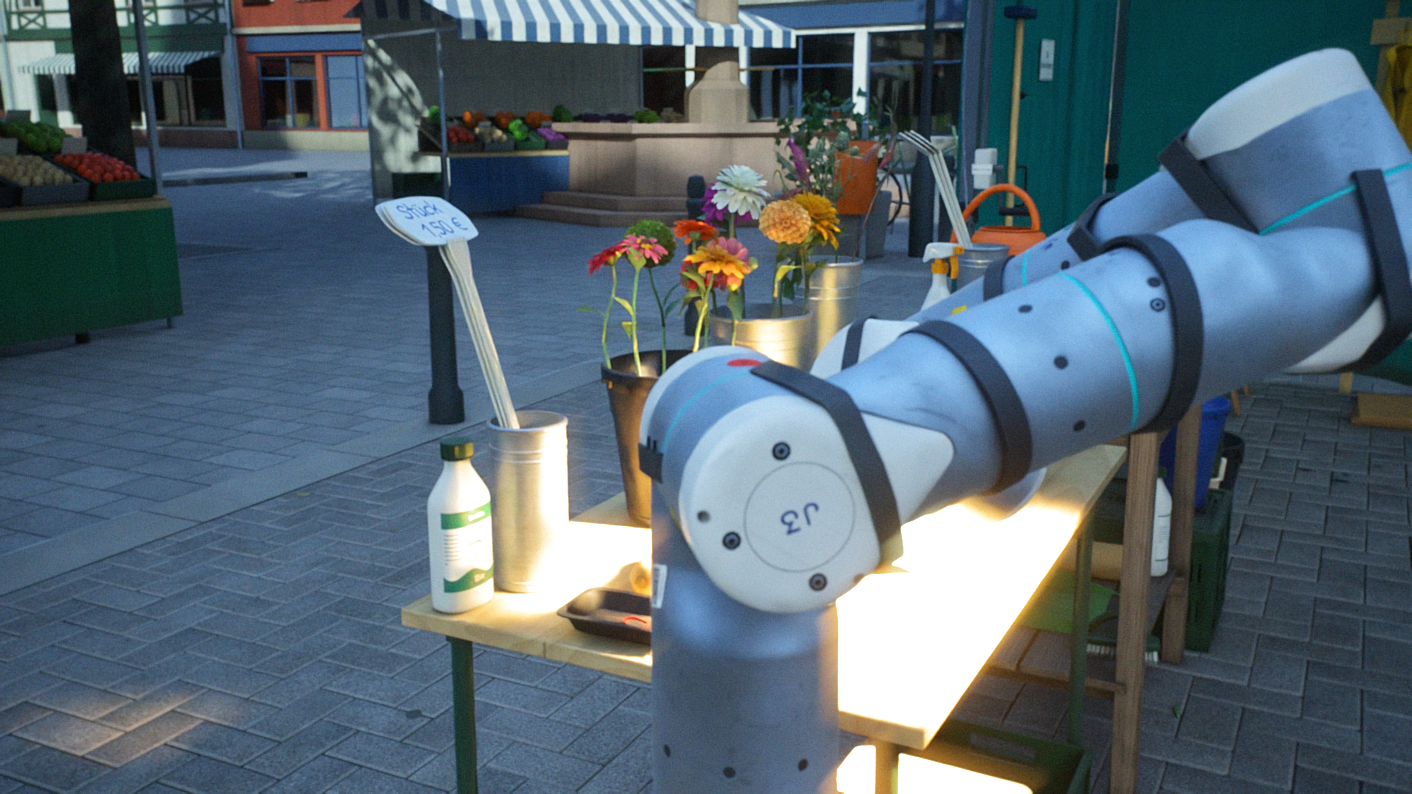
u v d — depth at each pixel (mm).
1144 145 6015
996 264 964
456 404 5251
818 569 683
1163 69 5916
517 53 17509
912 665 1284
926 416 692
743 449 662
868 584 1498
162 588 3500
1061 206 5320
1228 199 801
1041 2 4659
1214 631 3157
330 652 3081
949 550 1611
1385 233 739
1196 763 2547
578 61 18054
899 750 1214
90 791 2481
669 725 798
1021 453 702
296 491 4357
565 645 1336
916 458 684
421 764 2555
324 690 2876
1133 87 5990
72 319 6925
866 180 10173
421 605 1446
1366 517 4031
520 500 1452
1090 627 2479
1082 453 2053
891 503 679
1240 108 779
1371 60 5549
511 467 1445
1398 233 740
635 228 1712
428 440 5004
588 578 1522
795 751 782
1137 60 5960
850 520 681
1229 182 800
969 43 3823
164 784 2507
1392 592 3427
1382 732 2684
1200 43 5835
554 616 1410
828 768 807
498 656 3039
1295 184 763
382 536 3891
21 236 6628
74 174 7053
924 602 1444
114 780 2518
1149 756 2578
